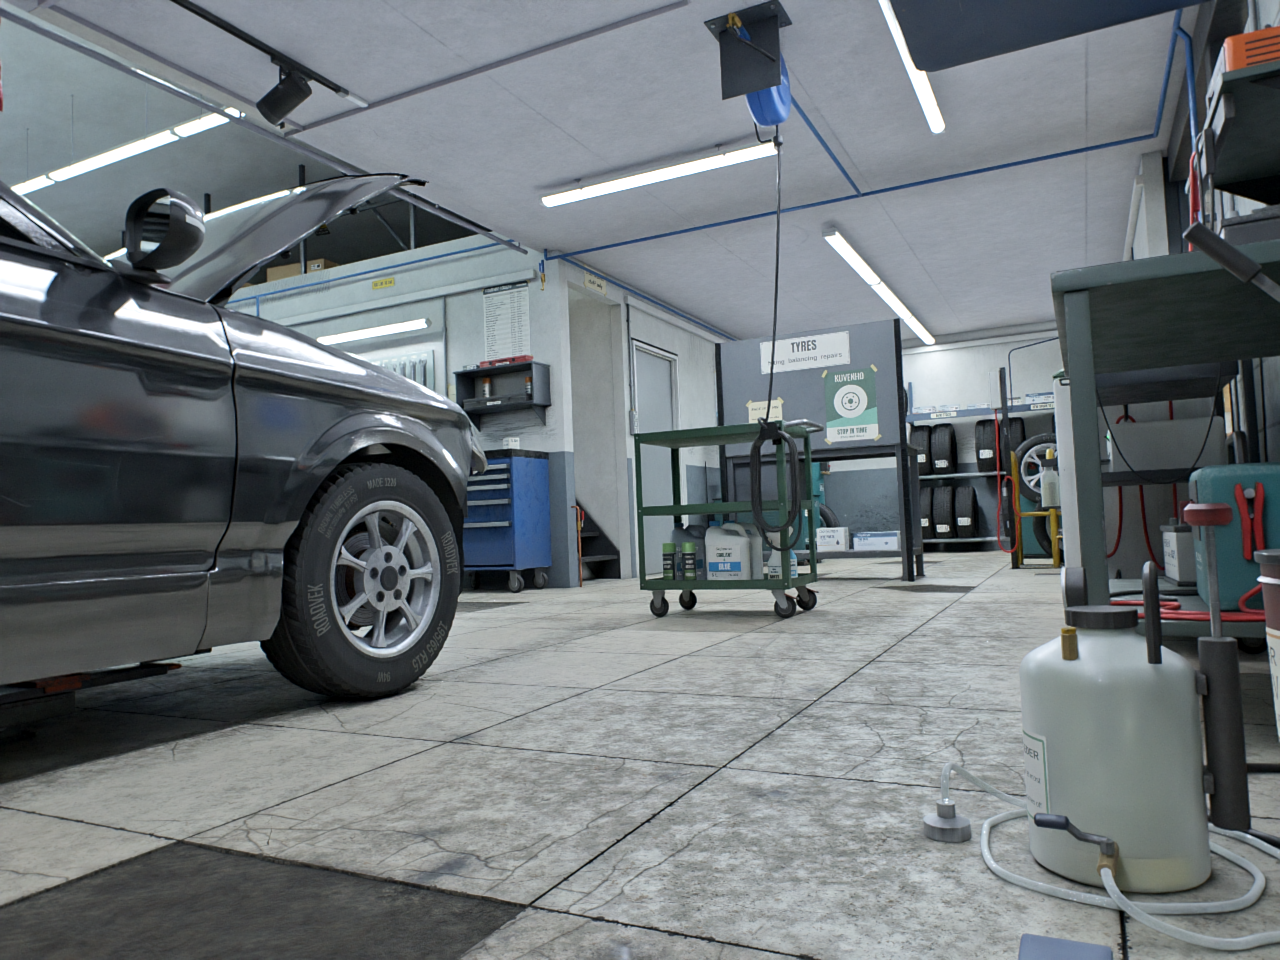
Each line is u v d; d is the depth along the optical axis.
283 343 2.083
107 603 1.672
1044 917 0.922
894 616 3.753
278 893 1.075
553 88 4.156
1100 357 2.263
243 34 3.589
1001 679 2.243
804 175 5.327
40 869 1.177
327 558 2.157
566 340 6.587
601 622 3.981
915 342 10.330
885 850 1.124
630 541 7.309
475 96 4.203
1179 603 1.790
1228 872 1.016
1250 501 1.594
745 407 6.245
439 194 5.395
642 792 1.411
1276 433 2.871
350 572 2.310
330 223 9.728
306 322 7.704
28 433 1.536
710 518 8.893
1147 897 0.959
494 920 0.976
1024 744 1.083
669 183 5.367
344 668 2.181
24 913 1.046
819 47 3.889
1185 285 1.555
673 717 1.952
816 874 1.057
